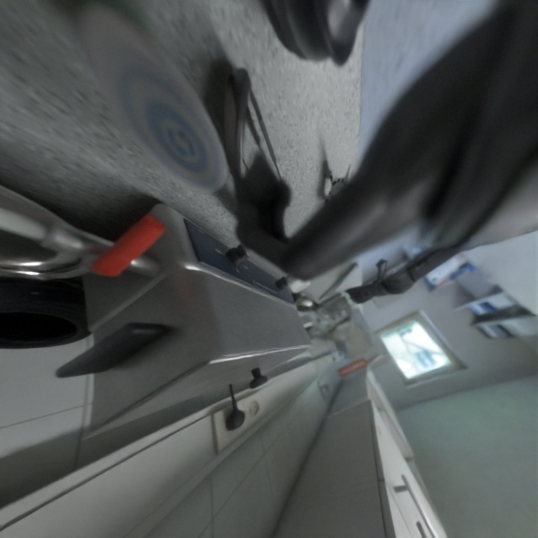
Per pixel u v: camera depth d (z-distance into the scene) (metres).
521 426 1.691
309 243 0.066
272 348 0.213
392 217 0.061
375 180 0.053
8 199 0.152
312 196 0.265
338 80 0.187
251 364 0.219
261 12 0.148
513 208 0.050
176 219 0.189
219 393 0.452
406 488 0.418
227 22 0.146
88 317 0.205
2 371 0.265
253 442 0.473
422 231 0.080
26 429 0.256
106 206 0.194
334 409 0.991
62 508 0.221
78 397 0.287
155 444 0.281
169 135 0.103
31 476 0.247
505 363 2.416
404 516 0.396
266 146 0.195
